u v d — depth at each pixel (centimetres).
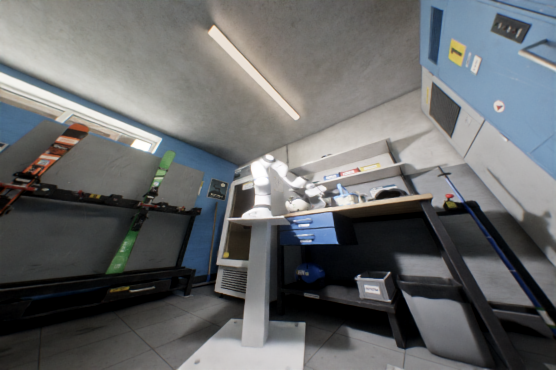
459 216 109.0
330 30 121.1
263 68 146.5
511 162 76.9
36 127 141.2
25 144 133.5
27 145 134.1
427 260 108.8
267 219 92.4
